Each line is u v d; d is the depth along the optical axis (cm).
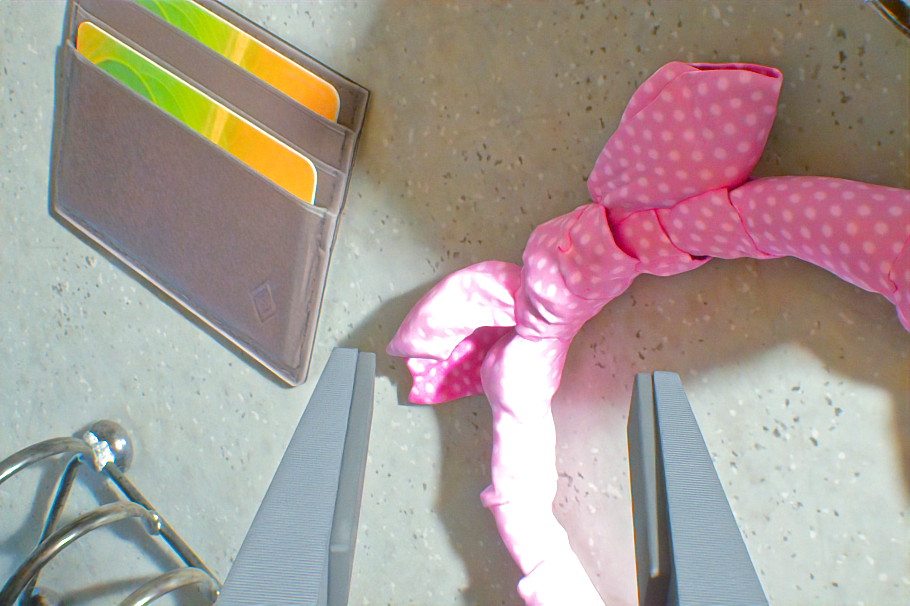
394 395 39.4
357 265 39.1
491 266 34.7
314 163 38.5
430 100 36.3
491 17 34.7
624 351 34.6
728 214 30.4
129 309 45.2
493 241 36.2
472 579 39.2
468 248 36.7
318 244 39.1
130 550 48.1
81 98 43.4
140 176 42.7
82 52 42.9
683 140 30.2
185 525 46.0
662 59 32.2
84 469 48.5
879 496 31.5
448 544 39.4
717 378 33.3
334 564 16.4
